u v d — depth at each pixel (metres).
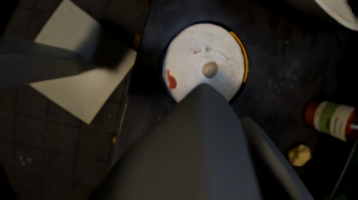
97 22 0.867
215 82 0.151
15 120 0.863
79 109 0.936
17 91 0.839
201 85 0.074
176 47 0.137
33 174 0.947
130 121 0.276
